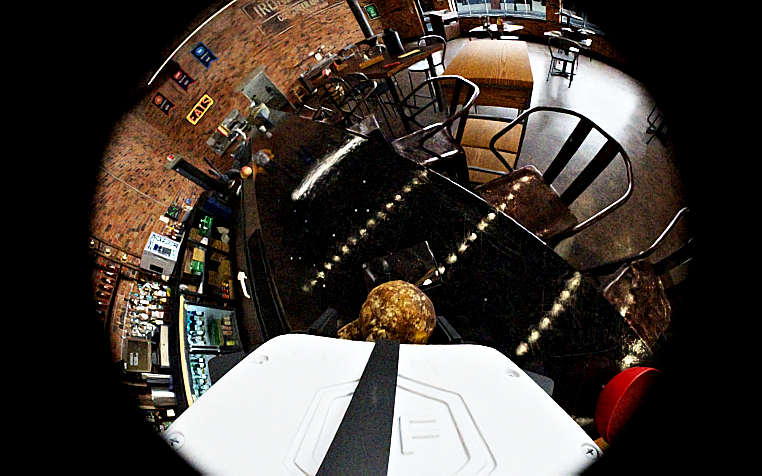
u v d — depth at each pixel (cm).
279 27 302.1
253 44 299.5
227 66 300.1
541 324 19.6
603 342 13.8
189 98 279.8
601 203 94.2
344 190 45.7
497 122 108.6
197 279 189.4
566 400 13.1
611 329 13.8
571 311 18.2
